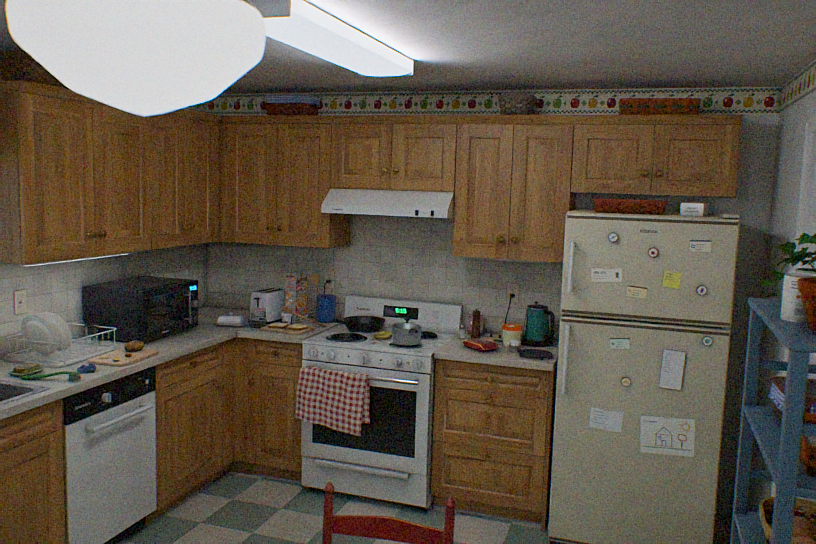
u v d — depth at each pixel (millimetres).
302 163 4361
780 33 2537
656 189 3731
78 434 3147
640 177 3750
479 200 4036
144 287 3902
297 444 4247
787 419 1512
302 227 4405
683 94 3942
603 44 2821
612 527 3536
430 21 2513
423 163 4118
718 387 3314
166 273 4619
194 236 4343
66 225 3383
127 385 3419
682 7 2220
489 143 3988
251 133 4450
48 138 3249
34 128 3181
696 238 3280
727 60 3081
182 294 4117
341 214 4501
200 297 4970
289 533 3725
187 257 4819
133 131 3778
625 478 3492
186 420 3913
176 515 3885
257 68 3693
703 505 3388
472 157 4029
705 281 3286
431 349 3979
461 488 3946
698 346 3324
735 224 3221
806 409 1819
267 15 2193
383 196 4164
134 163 3799
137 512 3561
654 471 3444
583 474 3555
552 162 3890
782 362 2074
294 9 2204
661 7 2228
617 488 3509
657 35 2629
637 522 3494
